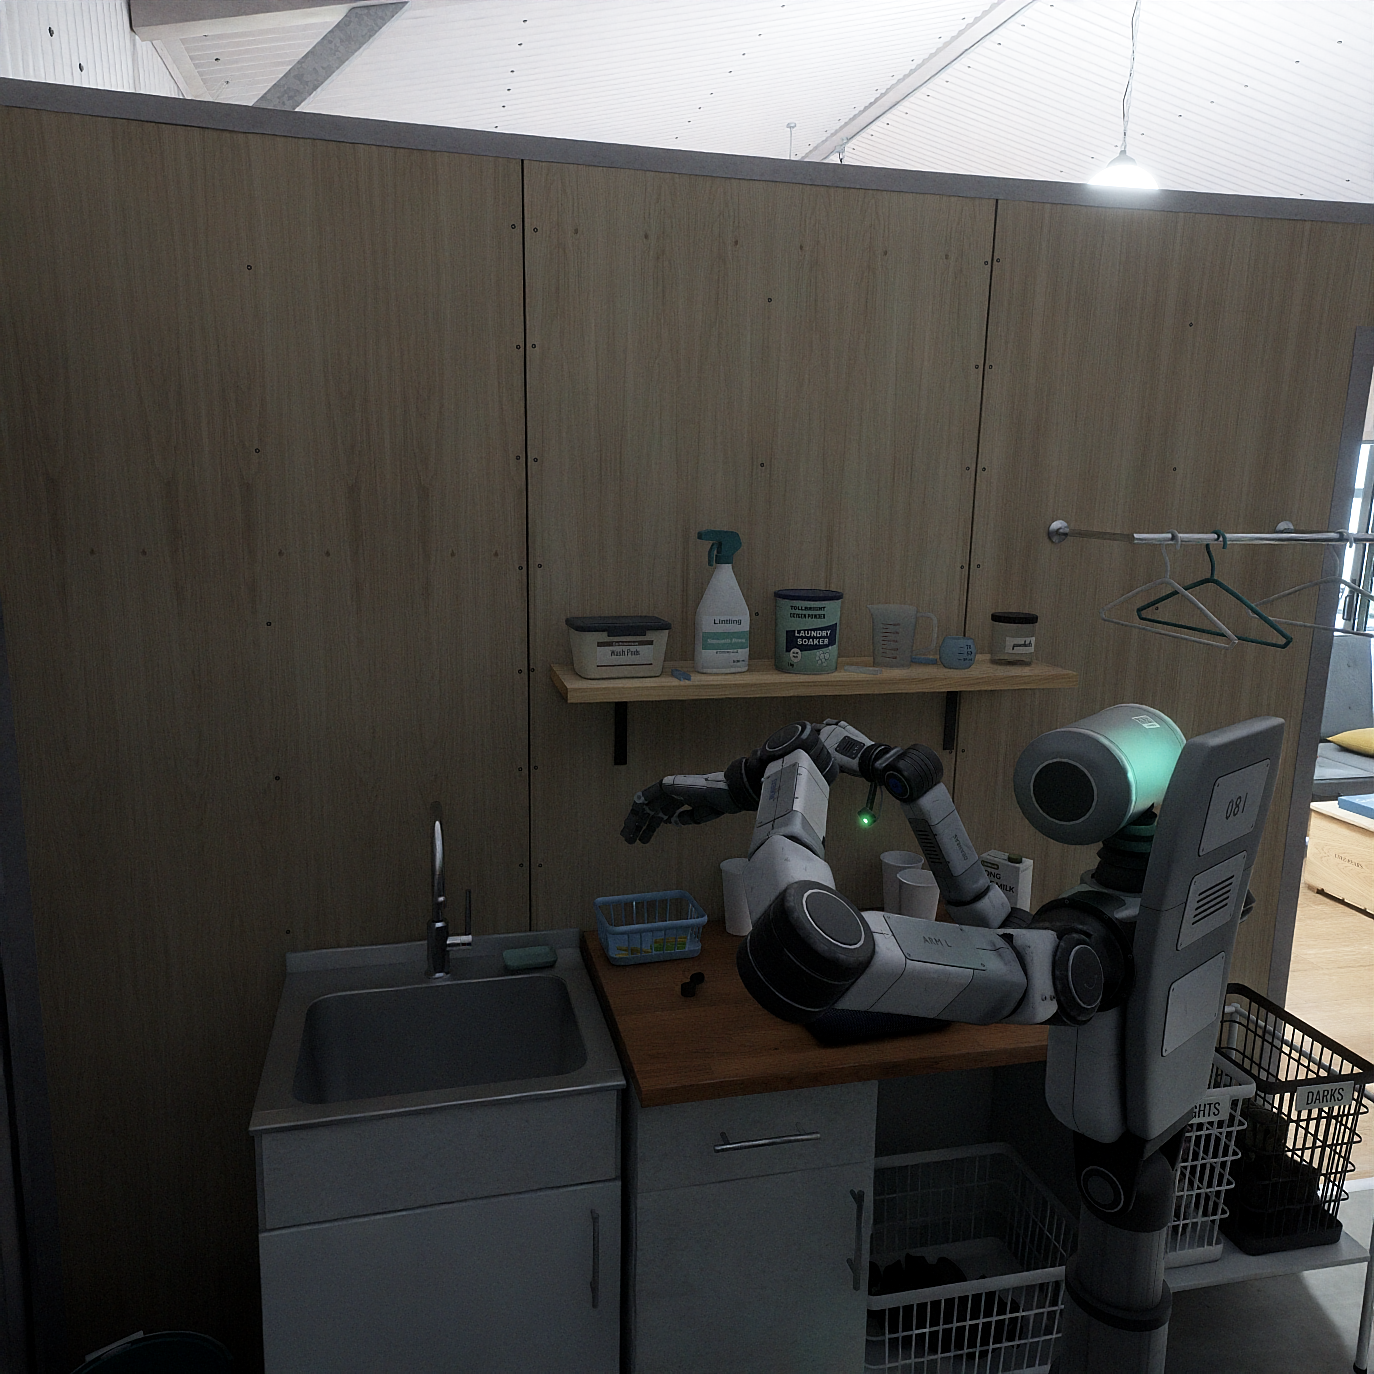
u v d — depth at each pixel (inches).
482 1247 69.31
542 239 78.03
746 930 88.39
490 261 77.48
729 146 264.37
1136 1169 50.46
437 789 83.81
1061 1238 89.34
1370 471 290.58
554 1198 69.87
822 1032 71.34
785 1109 70.87
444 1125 67.20
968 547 90.52
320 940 83.92
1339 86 203.99
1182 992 48.91
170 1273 86.18
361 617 80.03
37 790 77.14
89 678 76.53
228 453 75.85
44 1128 81.68
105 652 76.45
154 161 71.60
